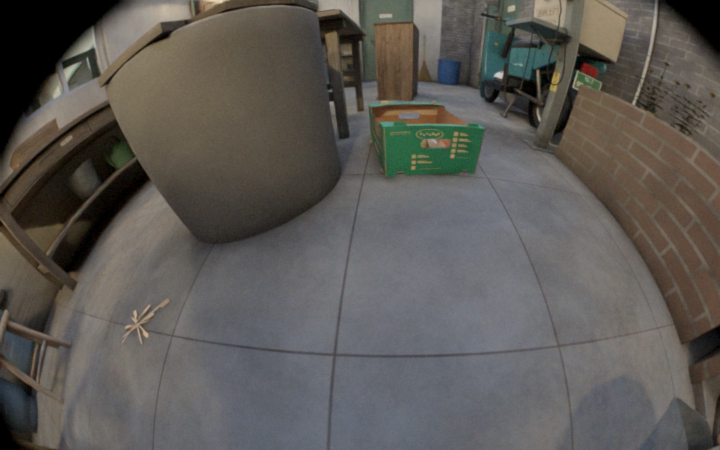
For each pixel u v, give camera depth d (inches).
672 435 7.12
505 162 29.74
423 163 24.75
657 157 12.48
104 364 11.58
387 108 29.20
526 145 36.03
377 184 24.96
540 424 11.00
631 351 12.89
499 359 13.75
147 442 8.61
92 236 28.32
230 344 14.35
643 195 16.94
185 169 12.01
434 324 15.31
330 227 20.84
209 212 16.47
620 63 14.36
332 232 20.43
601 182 24.40
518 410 11.73
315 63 12.34
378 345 14.54
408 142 21.97
